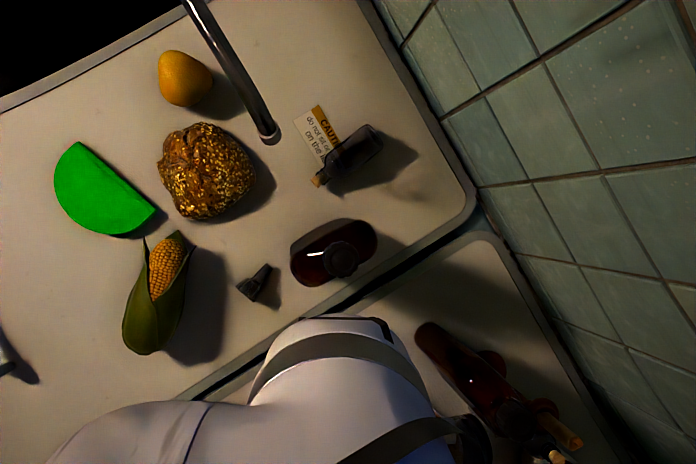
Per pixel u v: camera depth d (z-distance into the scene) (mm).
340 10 579
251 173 556
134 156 560
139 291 516
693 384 447
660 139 313
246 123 573
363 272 601
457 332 620
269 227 583
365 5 581
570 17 322
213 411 128
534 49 373
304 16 575
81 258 559
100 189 544
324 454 113
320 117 583
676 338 424
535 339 633
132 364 573
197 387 582
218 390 585
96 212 544
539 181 478
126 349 571
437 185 606
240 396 590
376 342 178
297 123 580
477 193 627
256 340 589
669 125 302
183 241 563
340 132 587
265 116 423
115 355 570
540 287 620
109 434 117
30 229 551
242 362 586
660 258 378
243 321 586
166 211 568
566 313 593
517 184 522
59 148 550
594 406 646
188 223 571
